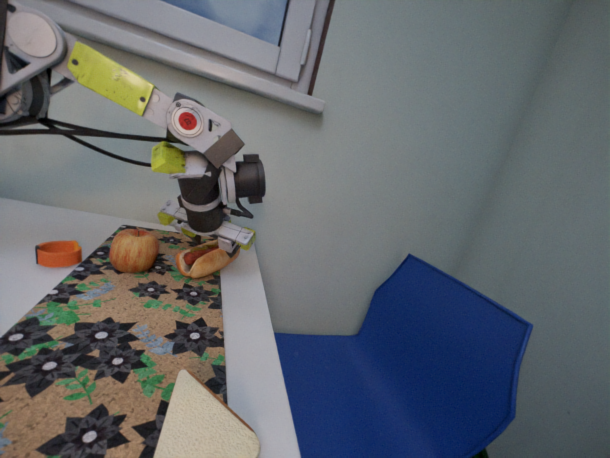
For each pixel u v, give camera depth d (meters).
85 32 0.529
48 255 0.380
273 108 0.686
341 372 0.740
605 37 0.703
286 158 0.732
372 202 0.833
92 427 0.206
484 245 0.918
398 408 0.640
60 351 0.262
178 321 0.346
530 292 0.763
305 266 0.847
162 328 0.327
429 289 0.690
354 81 0.712
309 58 0.720
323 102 0.672
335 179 0.783
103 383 0.242
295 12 0.662
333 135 0.742
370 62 0.707
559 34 0.807
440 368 0.606
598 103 0.693
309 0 0.661
